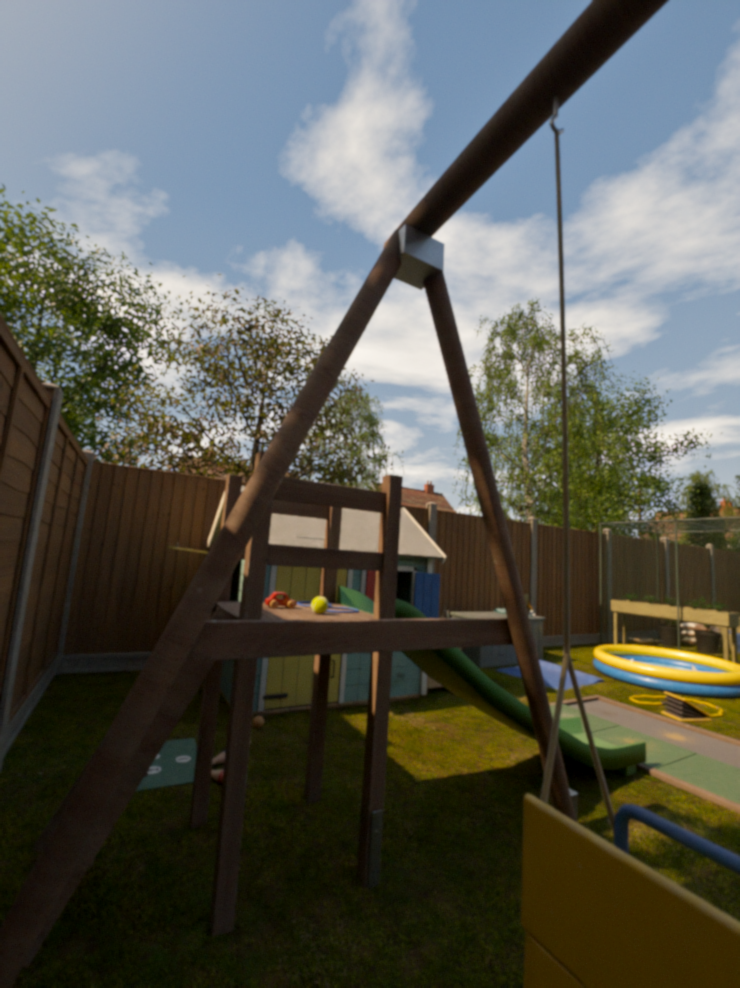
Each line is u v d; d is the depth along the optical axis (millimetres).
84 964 1058
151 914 1231
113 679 3385
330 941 1195
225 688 3081
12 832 1525
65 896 1075
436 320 1351
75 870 1092
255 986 1043
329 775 2152
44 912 761
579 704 710
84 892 1291
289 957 1131
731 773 2331
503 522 1389
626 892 461
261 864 1487
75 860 796
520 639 1414
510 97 928
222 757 2174
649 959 431
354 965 1125
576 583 6660
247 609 1319
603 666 4653
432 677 2187
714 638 6310
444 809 1910
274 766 2197
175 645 900
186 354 7809
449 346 1344
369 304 1195
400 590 3892
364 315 1185
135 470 3832
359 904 1338
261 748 2385
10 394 1542
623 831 684
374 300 1206
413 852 1608
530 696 1437
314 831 1695
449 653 1768
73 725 2474
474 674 1822
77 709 2724
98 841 1123
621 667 4395
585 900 500
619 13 724
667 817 1925
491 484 1374
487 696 1846
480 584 5682
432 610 3487
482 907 1355
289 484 1442
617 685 4201
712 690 3929
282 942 1177
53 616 3084
